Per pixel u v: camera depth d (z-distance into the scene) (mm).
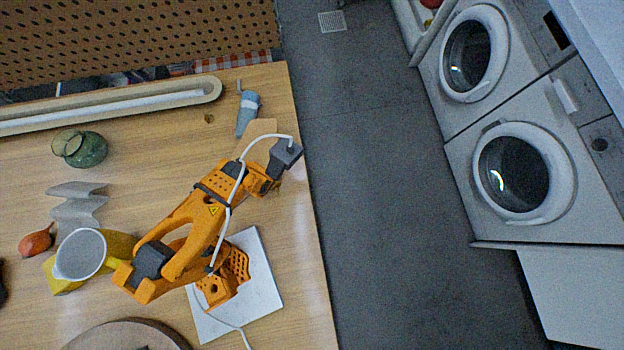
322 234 1371
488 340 1224
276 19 576
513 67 963
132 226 509
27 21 426
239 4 474
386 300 1277
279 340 451
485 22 1003
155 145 560
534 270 1152
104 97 562
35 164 547
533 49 872
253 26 528
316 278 481
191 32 514
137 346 417
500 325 1242
